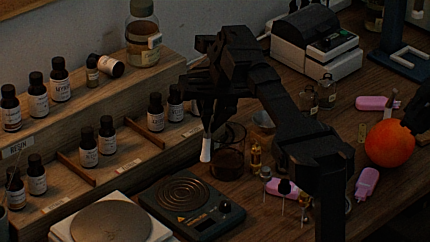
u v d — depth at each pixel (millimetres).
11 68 1925
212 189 1872
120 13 2072
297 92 2203
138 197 1859
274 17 2457
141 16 1969
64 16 1966
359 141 2050
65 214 1810
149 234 1714
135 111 2016
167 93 2063
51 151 1892
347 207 1846
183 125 2005
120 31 2094
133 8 1964
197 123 2012
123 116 1996
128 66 2031
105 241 1690
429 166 1986
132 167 1890
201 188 1869
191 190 1864
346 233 1814
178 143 1959
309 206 1876
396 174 1962
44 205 1792
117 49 2110
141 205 1872
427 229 2476
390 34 2292
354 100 2180
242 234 1808
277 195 1896
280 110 1536
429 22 2395
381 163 1942
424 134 2050
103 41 2071
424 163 1994
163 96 2058
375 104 2136
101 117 1887
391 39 2296
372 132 1951
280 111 1535
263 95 1562
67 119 1887
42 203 1796
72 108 1901
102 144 1901
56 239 1726
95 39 2052
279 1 2444
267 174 1827
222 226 1791
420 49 2367
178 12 2198
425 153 2022
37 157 1781
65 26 1979
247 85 1613
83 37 2026
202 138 2008
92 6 2008
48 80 2006
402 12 2271
